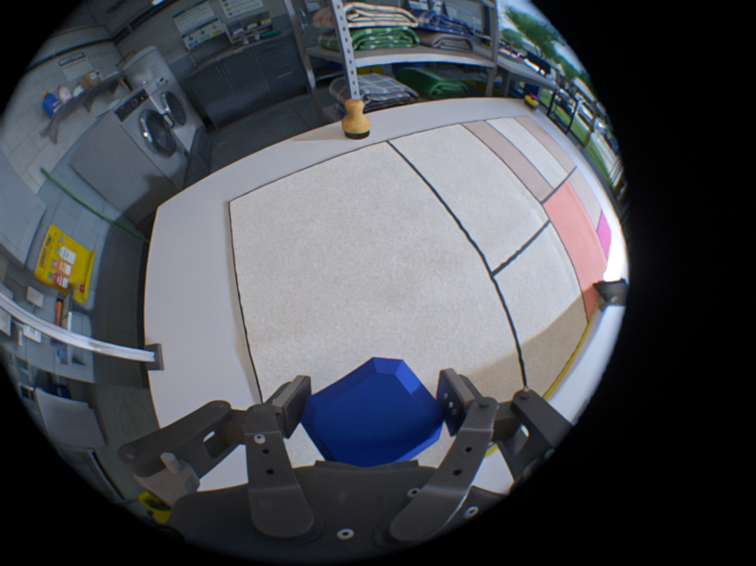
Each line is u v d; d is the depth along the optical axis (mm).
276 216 399
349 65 458
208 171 1857
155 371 295
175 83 1657
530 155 306
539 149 301
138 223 1380
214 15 1259
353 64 456
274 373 259
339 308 286
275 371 260
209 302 348
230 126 2309
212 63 1508
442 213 314
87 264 764
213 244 413
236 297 340
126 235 1220
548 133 318
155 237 490
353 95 550
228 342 302
